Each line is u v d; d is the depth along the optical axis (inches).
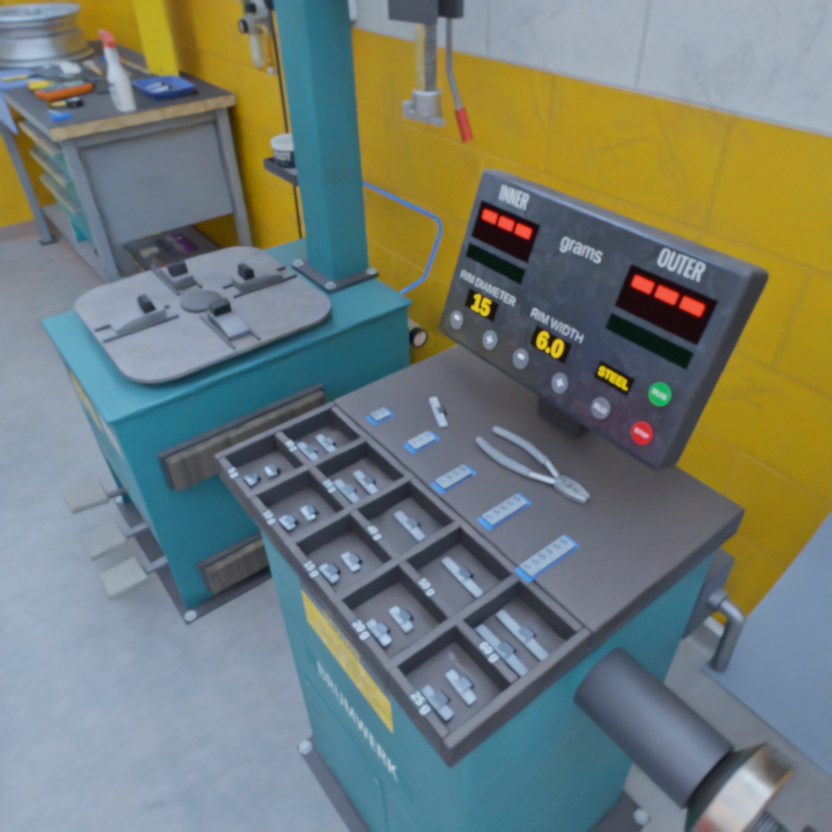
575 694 31.99
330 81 59.45
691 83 44.80
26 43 113.49
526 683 26.26
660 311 28.80
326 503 35.83
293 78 60.35
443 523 34.06
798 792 55.88
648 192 50.75
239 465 38.09
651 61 46.40
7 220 142.13
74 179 92.28
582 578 30.02
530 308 34.09
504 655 28.37
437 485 34.76
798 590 43.54
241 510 68.22
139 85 98.50
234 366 59.54
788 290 45.20
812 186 41.38
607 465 35.64
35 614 71.28
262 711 62.40
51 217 136.10
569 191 56.80
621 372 30.54
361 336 66.52
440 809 33.41
